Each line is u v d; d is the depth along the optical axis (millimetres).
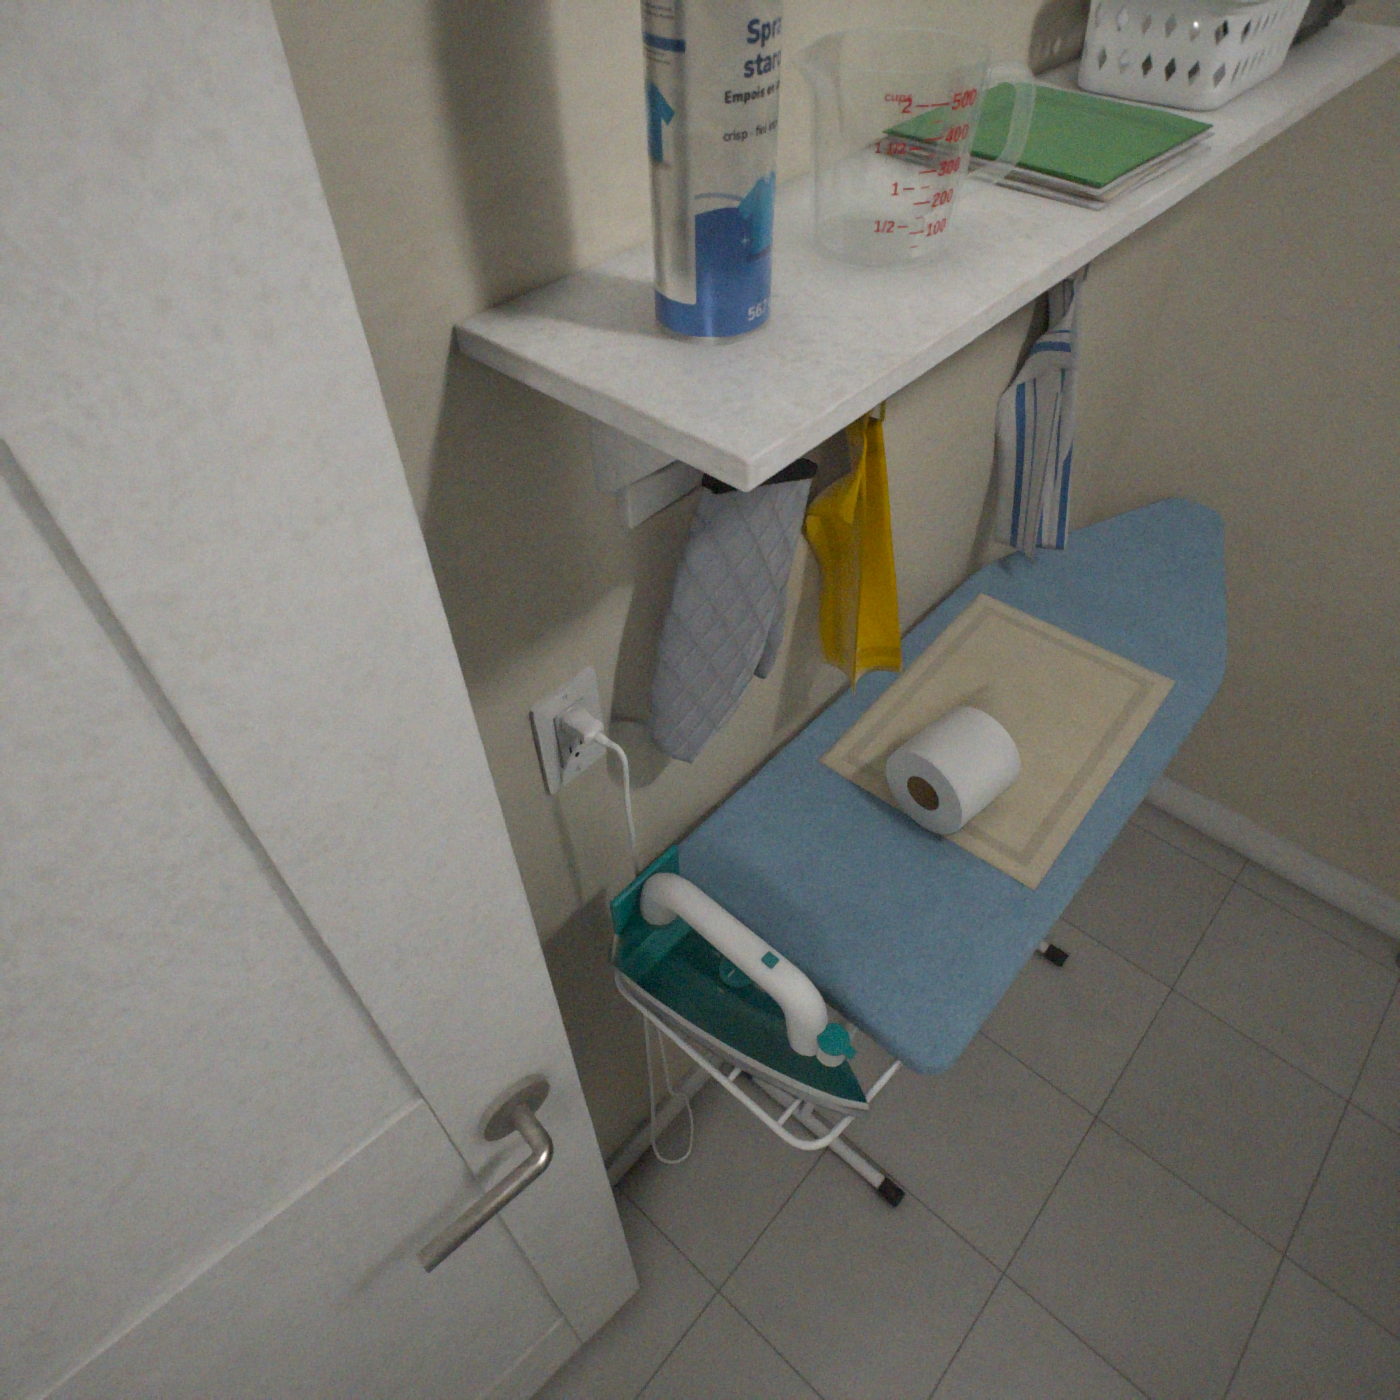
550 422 619
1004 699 1162
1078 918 1929
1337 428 1452
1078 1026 1771
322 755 413
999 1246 1519
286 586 354
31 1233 464
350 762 426
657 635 850
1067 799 1053
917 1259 1508
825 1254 1516
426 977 567
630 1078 1413
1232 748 1908
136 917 400
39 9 222
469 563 627
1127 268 1305
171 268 270
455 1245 681
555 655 750
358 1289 767
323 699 396
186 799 385
